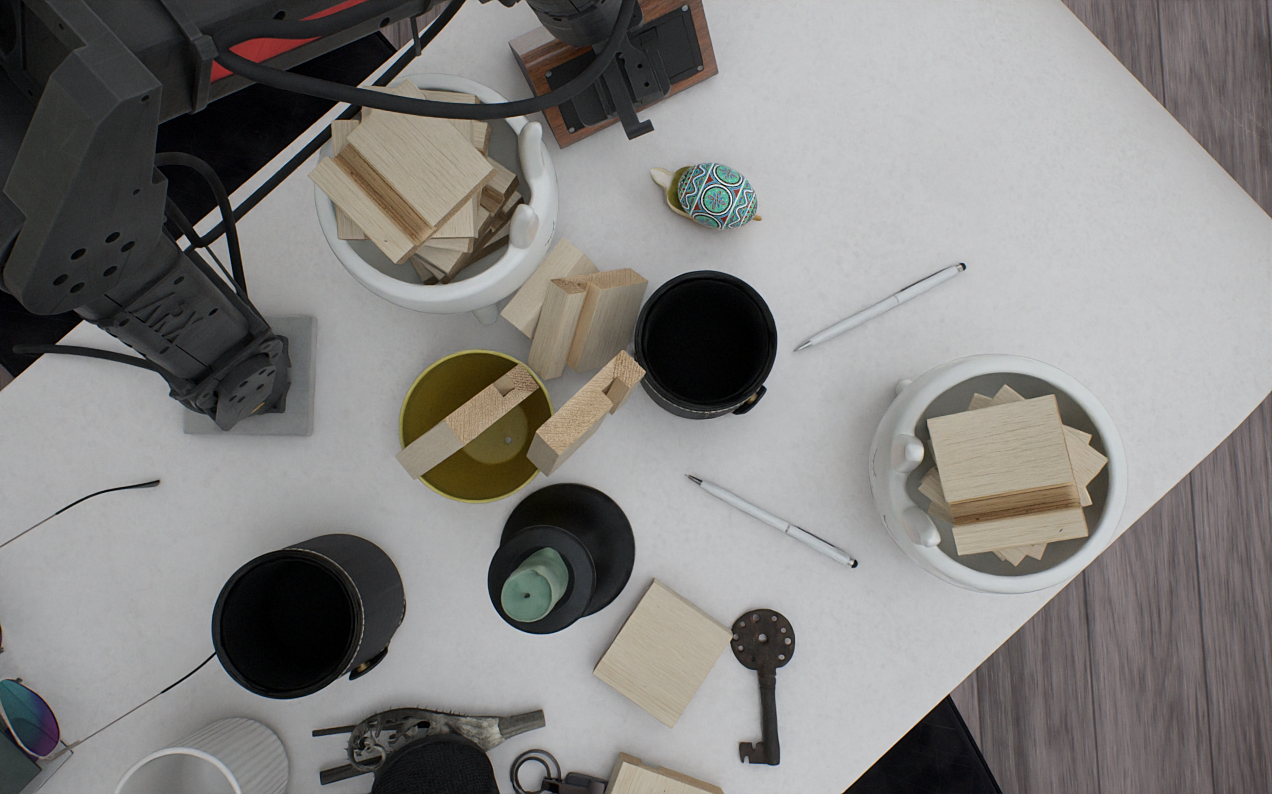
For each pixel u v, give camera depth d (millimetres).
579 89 483
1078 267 796
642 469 784
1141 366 790
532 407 769
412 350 790
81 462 784
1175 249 813
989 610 777
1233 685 1512
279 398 763
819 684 774
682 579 778
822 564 779
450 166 597
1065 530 577
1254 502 1529
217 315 582
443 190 598
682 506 782
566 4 599
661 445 785
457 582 778
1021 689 1511
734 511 782
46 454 784
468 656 775
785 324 791
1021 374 668
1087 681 1512
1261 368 801
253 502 782
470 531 781
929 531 593
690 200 755
